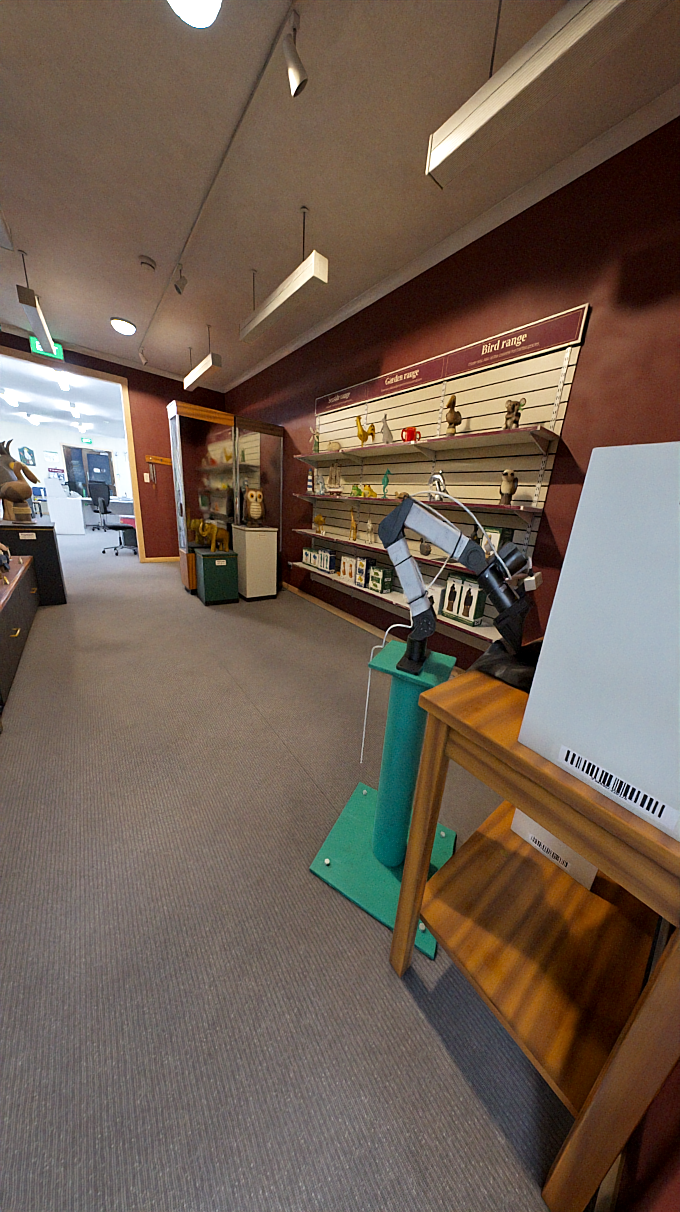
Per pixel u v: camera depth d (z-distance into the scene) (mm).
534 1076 785
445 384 2443
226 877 1139
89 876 1107
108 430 11560
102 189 2114
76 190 2138
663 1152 508
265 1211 611
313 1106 721
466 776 1670
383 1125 706
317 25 1304
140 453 5366
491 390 2188
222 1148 666
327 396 3541
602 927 898
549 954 832
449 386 2424
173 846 1223
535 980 783
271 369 4477
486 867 1026
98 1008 830
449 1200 635
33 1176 624
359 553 3467
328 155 1788
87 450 12530
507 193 1911
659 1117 571
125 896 1062
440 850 1278
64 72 1525
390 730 1077
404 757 1066
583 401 1812
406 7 1238
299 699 2195
